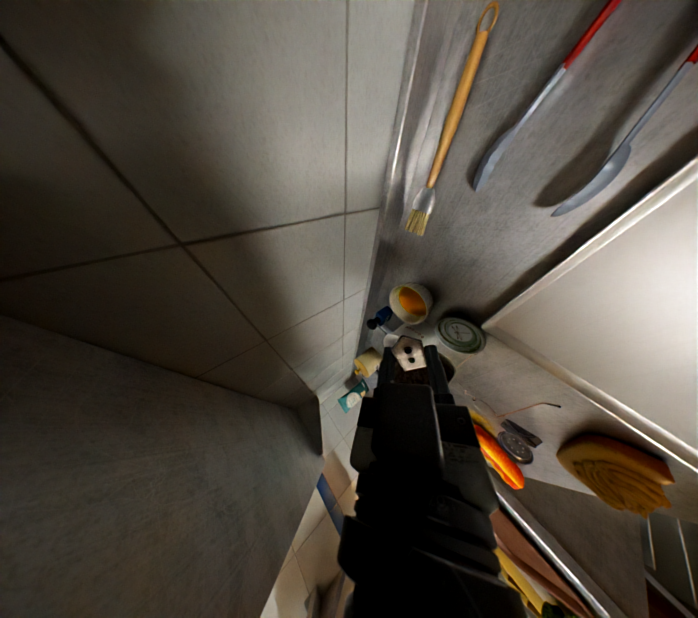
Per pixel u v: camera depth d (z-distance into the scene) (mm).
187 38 87
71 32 70
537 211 170
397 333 357
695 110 98
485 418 383
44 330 115
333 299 357
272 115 125
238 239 165
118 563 88
